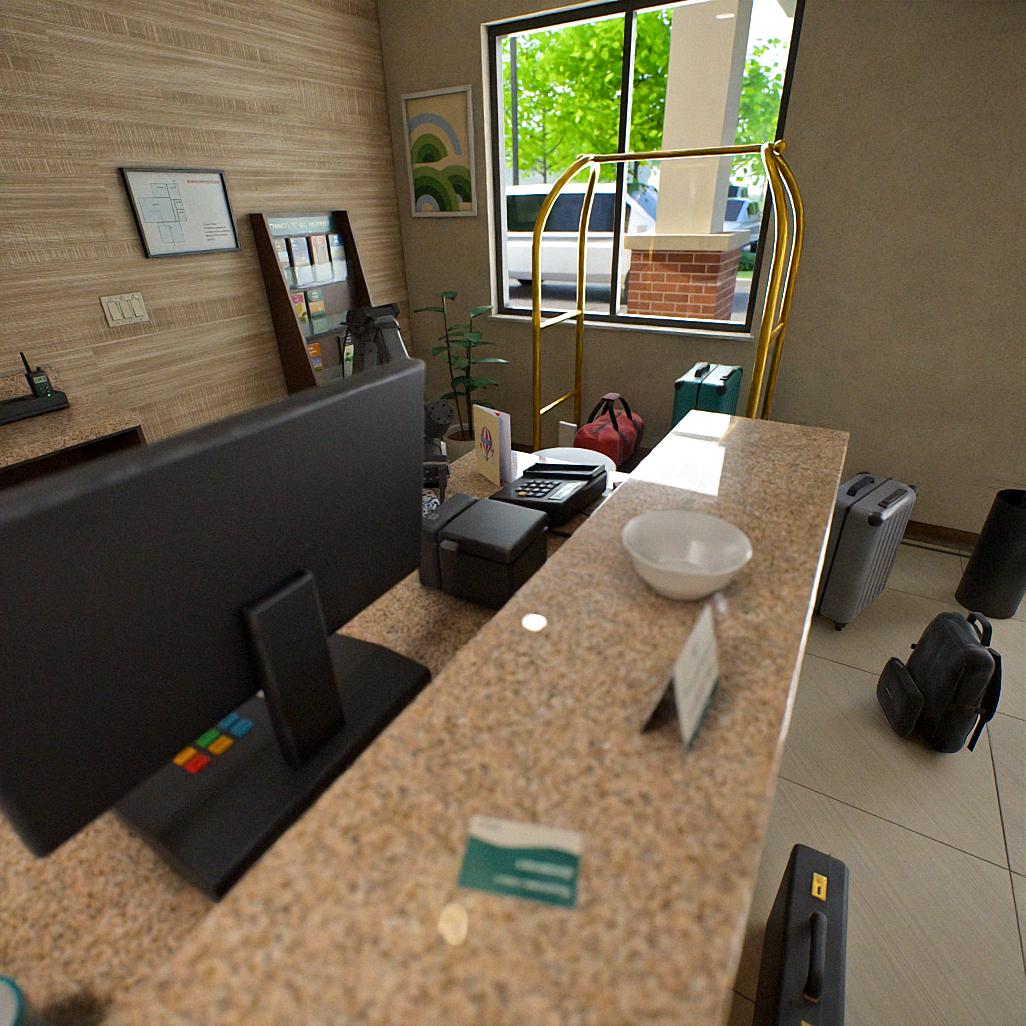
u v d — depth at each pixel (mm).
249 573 553
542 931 380
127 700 484
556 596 701
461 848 430
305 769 661
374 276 3478
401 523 752
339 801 467
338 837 440
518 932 380
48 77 1990
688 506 895
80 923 566
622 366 3210
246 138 2626
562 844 430
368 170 3261
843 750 1764
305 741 656
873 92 2221
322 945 376
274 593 577
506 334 3507
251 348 2882
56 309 2156
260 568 563
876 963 1275
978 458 2538
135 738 505
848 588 2124
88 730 462
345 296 3214
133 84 2207
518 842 432
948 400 2506
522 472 1478
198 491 473
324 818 454
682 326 3021
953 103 2122
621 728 524
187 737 557
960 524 2681
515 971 361
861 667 2069
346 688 766
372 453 651
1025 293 2237
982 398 2442
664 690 563
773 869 1459
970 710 1617
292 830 447
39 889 596
